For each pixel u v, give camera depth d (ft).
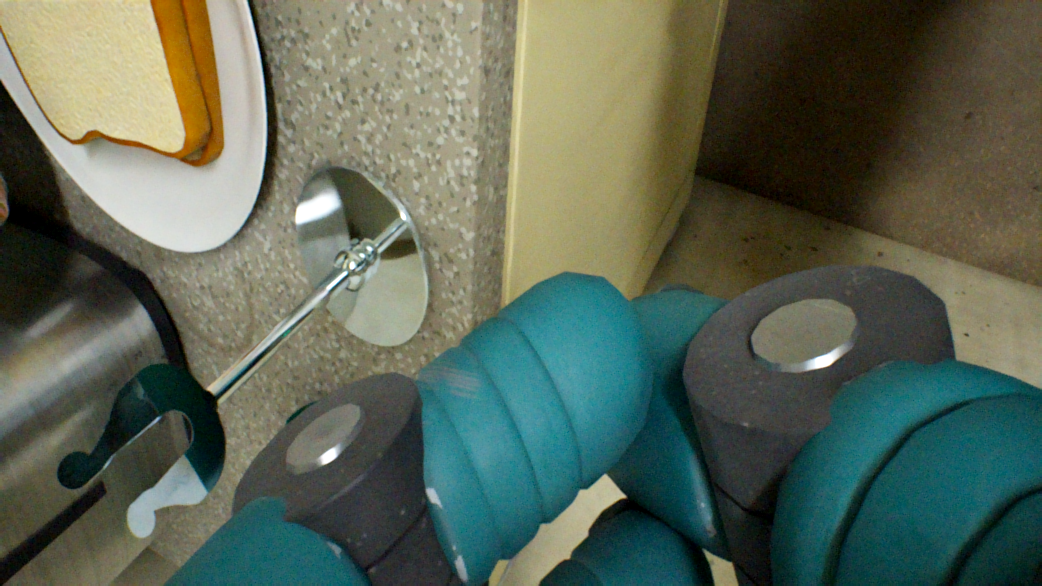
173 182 1.307
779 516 0.172
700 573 0.235
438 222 1.097
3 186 1.307
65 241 1.517
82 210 1.533
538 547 2.224
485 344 0.199
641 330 0.212
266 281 1.349
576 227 1.880
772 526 0.176
